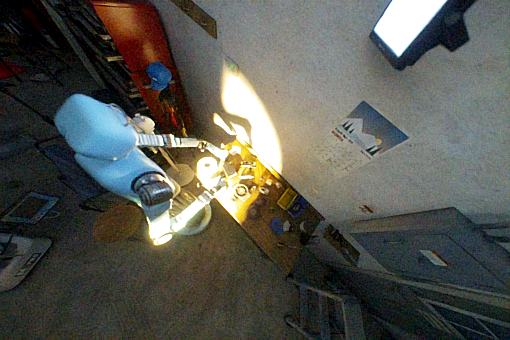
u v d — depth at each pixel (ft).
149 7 3.542
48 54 6.615
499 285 1.740
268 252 3.503
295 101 2.607
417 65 1.432
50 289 4.021
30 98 6.240
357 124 2.120
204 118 6.009
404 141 1.858
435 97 1.474
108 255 4.676
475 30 1.137
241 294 5.210
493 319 2.452
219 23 2.736
